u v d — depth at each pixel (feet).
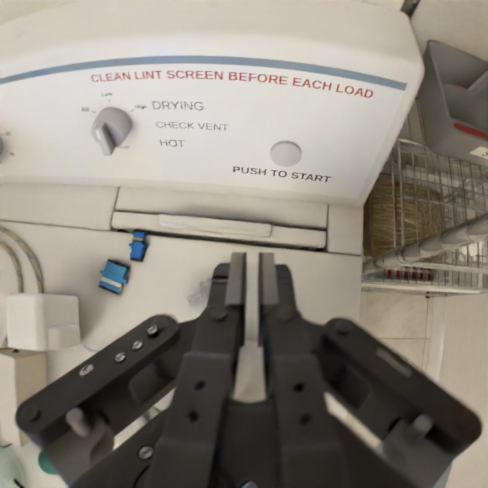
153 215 1.112
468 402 2.748
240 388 0.922
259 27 0.648
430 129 1.373
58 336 0.858
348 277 1.091
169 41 0.659
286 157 0.942
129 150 0.993
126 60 0.701
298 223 1.129
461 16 1.151
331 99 0.761
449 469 2.537
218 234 1.096
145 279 1.098
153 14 0.666
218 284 0.398
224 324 0.311
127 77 0.748
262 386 0.961
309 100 0.774
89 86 0.770
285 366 0.245
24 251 1.100
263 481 0.175
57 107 0.832
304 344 0.286
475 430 0.180
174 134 0.923
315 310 1.072
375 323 3.950
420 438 0.200
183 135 0.925
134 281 1.097
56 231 1.136
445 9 1.153
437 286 2.415
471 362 2.903
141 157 1.019
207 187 1.131
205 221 1.029
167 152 0.992
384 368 0.254
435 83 1.257
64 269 1.107
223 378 0.235
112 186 1.166
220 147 0.957
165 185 1.141
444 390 0.223
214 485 0.170
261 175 1.048
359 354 0.271
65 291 1.091
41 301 0.831
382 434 0.254
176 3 0.673
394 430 0.220
